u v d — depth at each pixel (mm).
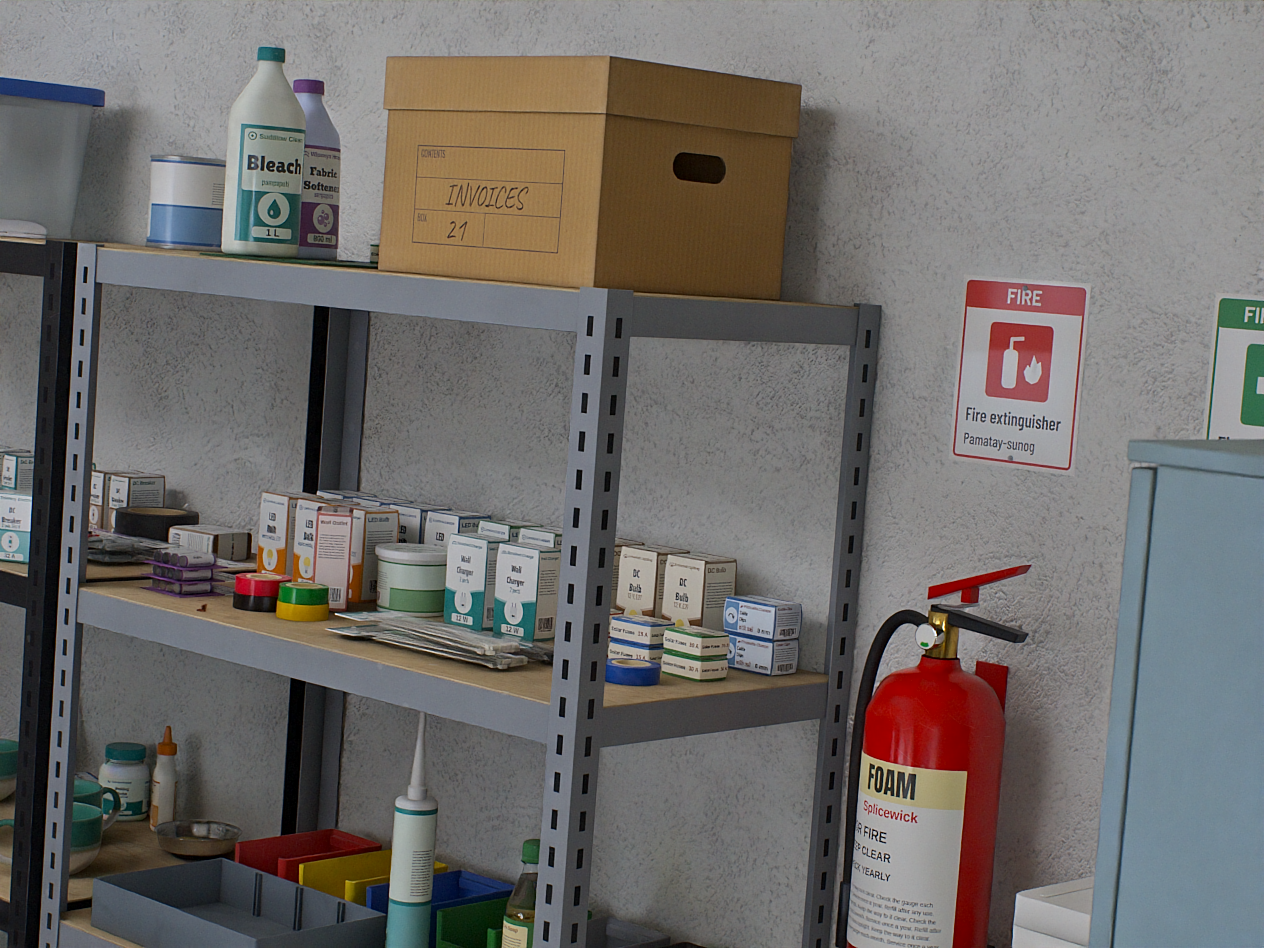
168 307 3675
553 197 2643
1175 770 1390
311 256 3152
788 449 2886
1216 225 2510
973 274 2709
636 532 3049
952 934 2581
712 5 2956
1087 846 2621
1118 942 1416
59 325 3097
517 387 3185
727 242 2737
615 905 3081
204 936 2946
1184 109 2533
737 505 2939
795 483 2880
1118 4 2583
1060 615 2640
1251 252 2484
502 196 2699
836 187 2834
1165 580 1392
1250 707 1358
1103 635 2604
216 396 3601
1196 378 2527
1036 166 2653
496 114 2704
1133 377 2576
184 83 3642
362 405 3379
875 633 2805
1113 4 2587
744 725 2700
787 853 2895
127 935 3049
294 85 3163
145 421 3716
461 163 2744
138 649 3735
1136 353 2573
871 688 2681
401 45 3325
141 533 3476
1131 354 2577
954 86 2723
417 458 3314
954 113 2723
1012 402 2676
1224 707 1369
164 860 3445
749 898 2935
